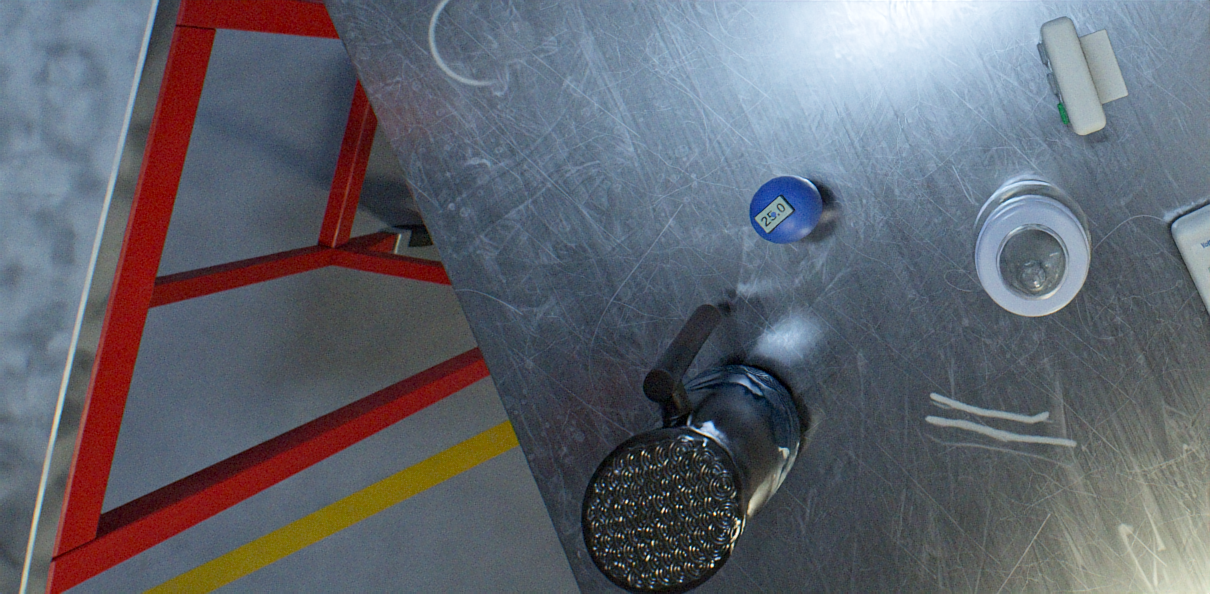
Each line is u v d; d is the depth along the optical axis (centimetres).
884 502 50.9
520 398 51.1
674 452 41.0
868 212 51.5
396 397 80.9
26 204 52.0
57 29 52.4
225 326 140.2
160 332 140.1
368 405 78.6
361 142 121.5
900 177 51.6
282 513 139.1
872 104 51.8
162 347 140.1
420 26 52.0
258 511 139.1
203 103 141.6
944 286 51.4
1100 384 51.1
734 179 51.6
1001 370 51.2
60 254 51.9
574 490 50.9
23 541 51.2
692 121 51.7
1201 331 51.3
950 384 51.1
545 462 50.9
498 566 138.7
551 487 50.9
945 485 50.9
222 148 141.3
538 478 50.9
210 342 140.1
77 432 52.9
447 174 51.6
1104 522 50.8
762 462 44.2
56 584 53.2
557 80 51.8
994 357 51.2
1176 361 51.2
